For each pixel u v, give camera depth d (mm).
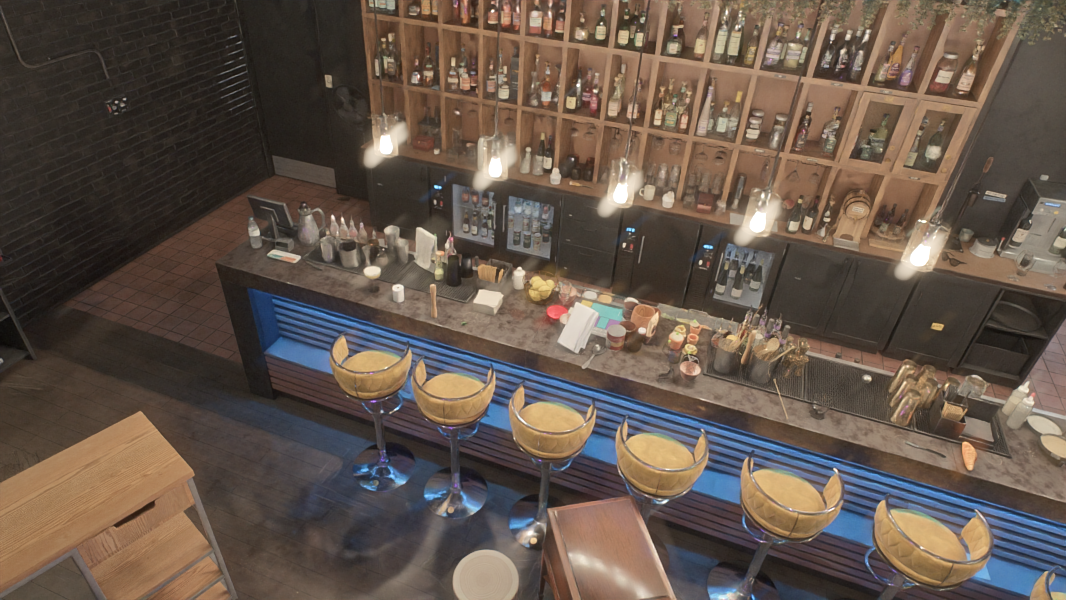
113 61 5136
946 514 3215
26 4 4443
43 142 4776
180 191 6070
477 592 2934
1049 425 3089
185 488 2797
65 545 2482
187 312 5210
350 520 3747
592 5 4967
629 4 4869
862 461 3002
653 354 3398
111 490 2689
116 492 2682
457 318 3570
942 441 2993
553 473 3848
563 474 3820
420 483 3975
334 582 3442
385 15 5247
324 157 6836
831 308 5010
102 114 5156
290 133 6826
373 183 5960
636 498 3361
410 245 6167
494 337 3453
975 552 2758
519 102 5239
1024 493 2792
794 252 4876
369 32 5410
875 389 3247
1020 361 4776
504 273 3723
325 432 4268
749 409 3105
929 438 3005
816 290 4981
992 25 4166
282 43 6271
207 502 3801
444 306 3652
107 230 5447
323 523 3723
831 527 3348
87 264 5349
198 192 6278
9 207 4661
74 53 4817
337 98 6023
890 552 2784
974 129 4546
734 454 3489
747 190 5303
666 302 5552
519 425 3132
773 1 2203
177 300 5329
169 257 5827
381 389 3417
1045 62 4207
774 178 5014
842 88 4662
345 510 3799
